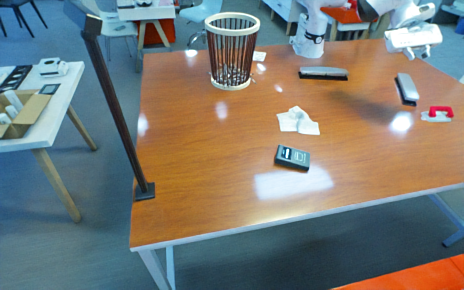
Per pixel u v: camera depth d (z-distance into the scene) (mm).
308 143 986
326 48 1675
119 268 1420
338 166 901
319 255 1503
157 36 3664
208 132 1019
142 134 1000
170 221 728
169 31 3657
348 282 1397
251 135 1012
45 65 1455
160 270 850
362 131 1049
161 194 795
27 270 1400
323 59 1548
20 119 1071
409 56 918
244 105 1164
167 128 1031
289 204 780
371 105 1192
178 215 743
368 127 1069
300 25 3474
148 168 872
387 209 1749
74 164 1978
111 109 558
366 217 1699
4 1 3609
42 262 1433
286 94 1243
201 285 1368
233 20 4608
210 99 1193
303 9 3861
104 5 5103
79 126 1835
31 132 1133
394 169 897
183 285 1365
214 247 1524
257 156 928
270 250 1519
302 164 873
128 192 1799
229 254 1495
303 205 779
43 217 1638
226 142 979
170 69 1402
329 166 900
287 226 1638
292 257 1491
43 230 1573
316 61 1525
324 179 856
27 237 1538
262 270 1433
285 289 1364
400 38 909
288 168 889
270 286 1373
